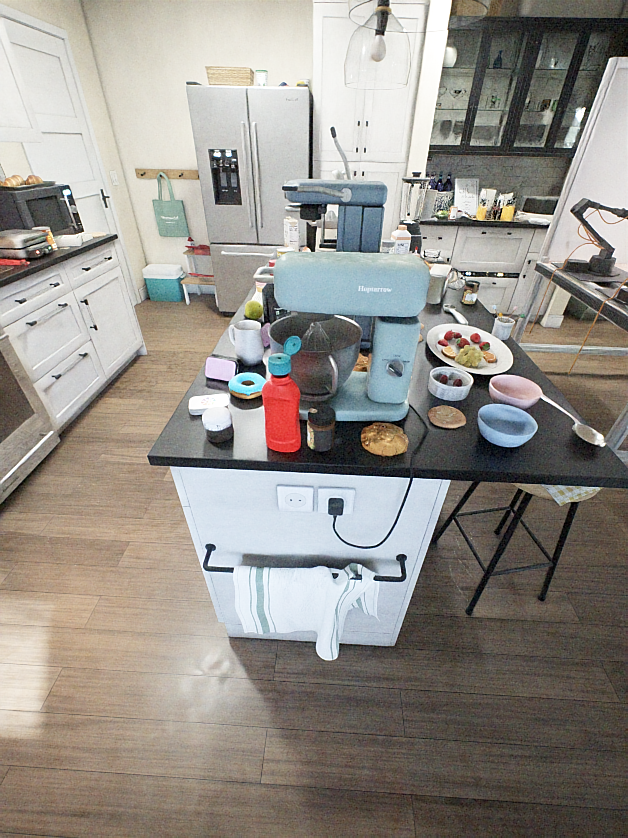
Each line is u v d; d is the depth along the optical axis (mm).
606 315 1812
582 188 2270
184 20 3012
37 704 1168
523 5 2736
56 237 2208
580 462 770
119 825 966
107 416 2391
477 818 988
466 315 1433
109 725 1130
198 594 1462
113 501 1830
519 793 1028
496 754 1093
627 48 2754
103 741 1100
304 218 989
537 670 1271
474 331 1254
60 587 1474
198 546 1007
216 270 3470
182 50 3120
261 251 3349
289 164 2943
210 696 1194
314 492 848
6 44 1963
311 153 3234
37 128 2187
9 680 1219
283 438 754
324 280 702
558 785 1042
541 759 1086
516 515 1167
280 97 2700
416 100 2792
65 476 1959
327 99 2810
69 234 2369
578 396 2694
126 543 1641
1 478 1732
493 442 785
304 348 951
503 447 803
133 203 3835
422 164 2981
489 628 1380
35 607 1410
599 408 2574
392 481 814
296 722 1144
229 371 986
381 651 1310
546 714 1173
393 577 932
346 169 1831
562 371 2994
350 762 1073
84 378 2327
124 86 3278
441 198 3416
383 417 849
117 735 1111
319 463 753
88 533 1679
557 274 2266
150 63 3179
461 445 806
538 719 1162
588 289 2015
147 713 1155
